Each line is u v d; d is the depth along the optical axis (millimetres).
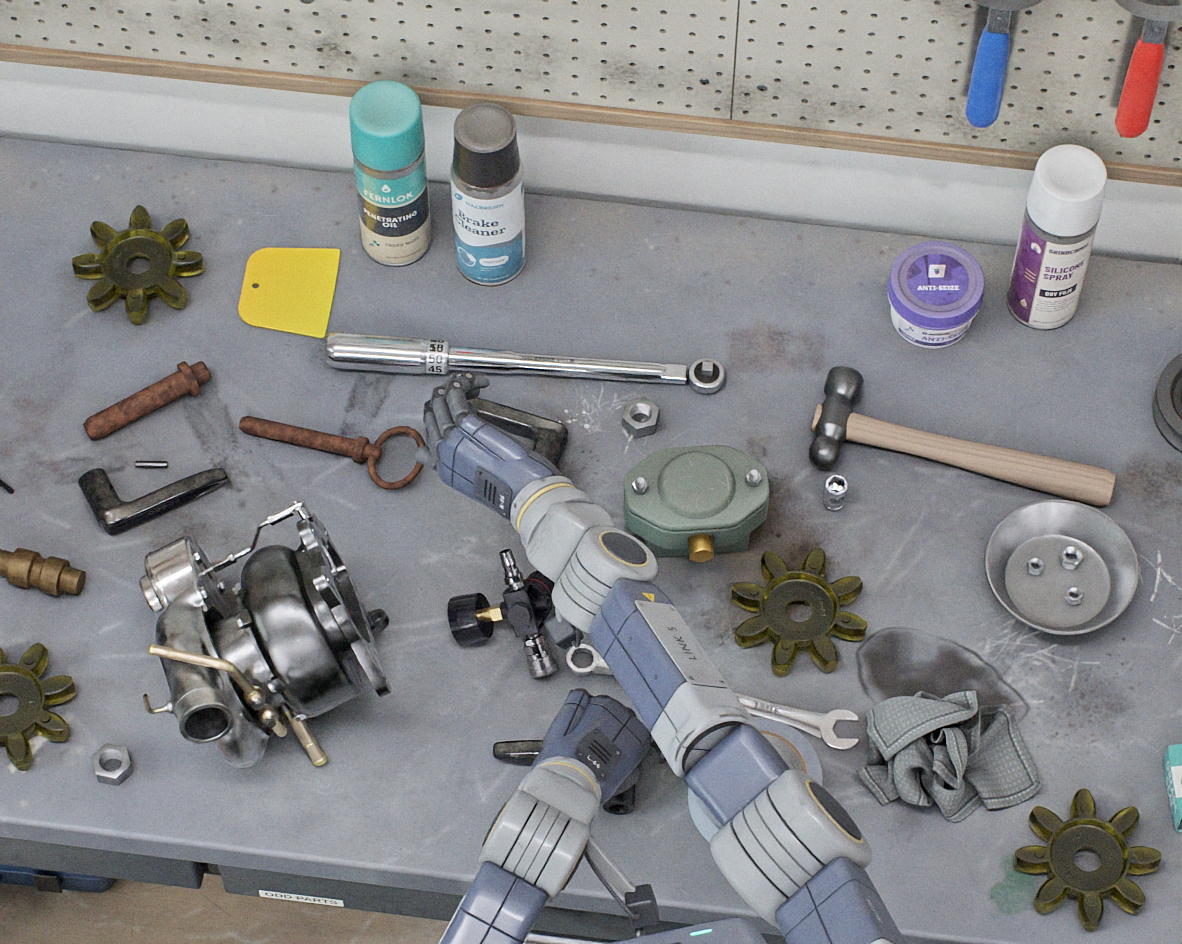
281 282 2835
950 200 2831
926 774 2561
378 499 2726
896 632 2659
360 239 2862
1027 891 2541
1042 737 2609
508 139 2670
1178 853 2556
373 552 2700
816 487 2730
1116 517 2713
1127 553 2655
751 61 2653
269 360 2797
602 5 2618
